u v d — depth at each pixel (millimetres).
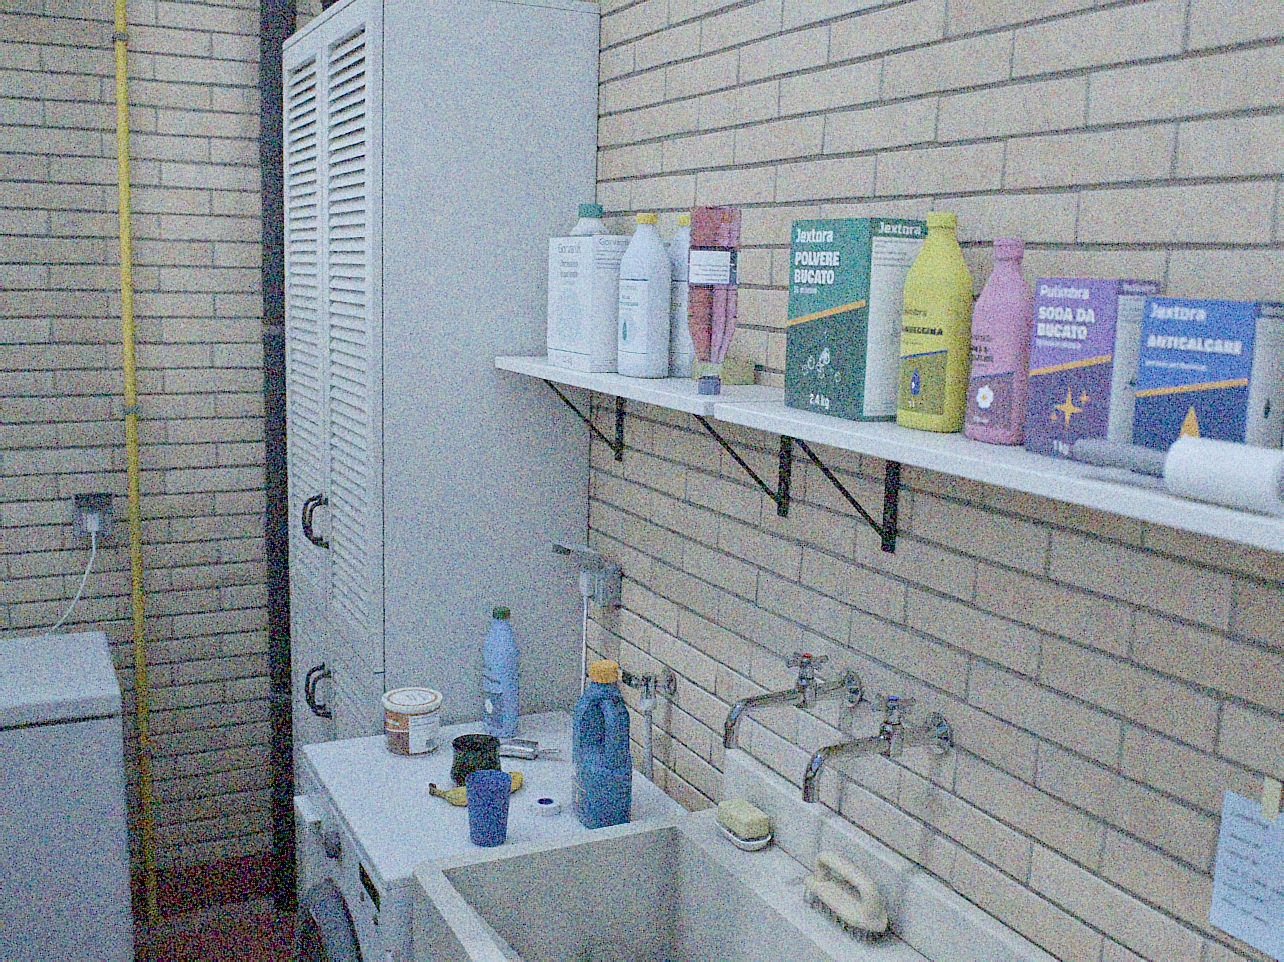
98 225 3090
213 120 3171
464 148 2429
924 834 1726
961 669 1642
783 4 1940
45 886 2713
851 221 1559
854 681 1841
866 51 1757
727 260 1798
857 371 1561
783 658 2034
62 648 2992
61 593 3185
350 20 2455
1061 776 1490
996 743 1589
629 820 2131
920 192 1670
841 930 1743
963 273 1455
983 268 1569
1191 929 1334
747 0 2035
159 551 3278
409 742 2393
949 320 1454
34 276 3043
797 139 1920
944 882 1699
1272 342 1097
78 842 2731
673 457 2328
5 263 3013
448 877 1904
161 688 3339
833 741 1911
